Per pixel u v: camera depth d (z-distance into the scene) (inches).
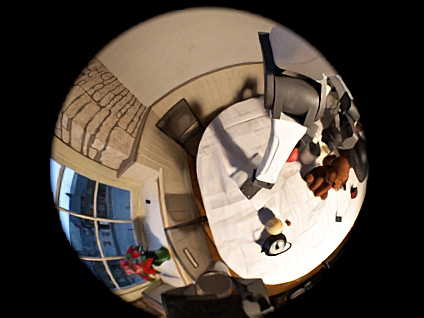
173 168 43.34
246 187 15.24
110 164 21.24
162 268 17.69
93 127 10.25
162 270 17.26
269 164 7.24
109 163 20.62
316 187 8.90
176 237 25.19
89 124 8.68
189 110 48.21
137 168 26.30
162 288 10.40
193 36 11.70
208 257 32.21
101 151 15.64
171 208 30.74
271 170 7.59
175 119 50.77
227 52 21.36
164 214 25.72
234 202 15.94
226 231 14.33
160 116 45.24
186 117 51.99
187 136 65.69
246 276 8.54
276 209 12.64
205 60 24.90
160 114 44.12
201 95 41.50
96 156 15.56
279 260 7.92
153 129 37.12
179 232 27.87
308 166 12.19
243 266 10.07
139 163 24.65
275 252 7.91
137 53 10.27
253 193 14.44
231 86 39.13
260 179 9.63
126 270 5.31
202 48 18.61
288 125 3.81
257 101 22.60
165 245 21.43
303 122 3.02
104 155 17.31
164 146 42.25
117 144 19.14
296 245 7.84
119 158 21.32
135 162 23.45
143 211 29.46
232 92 42.78
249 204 14.85
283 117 3.91
